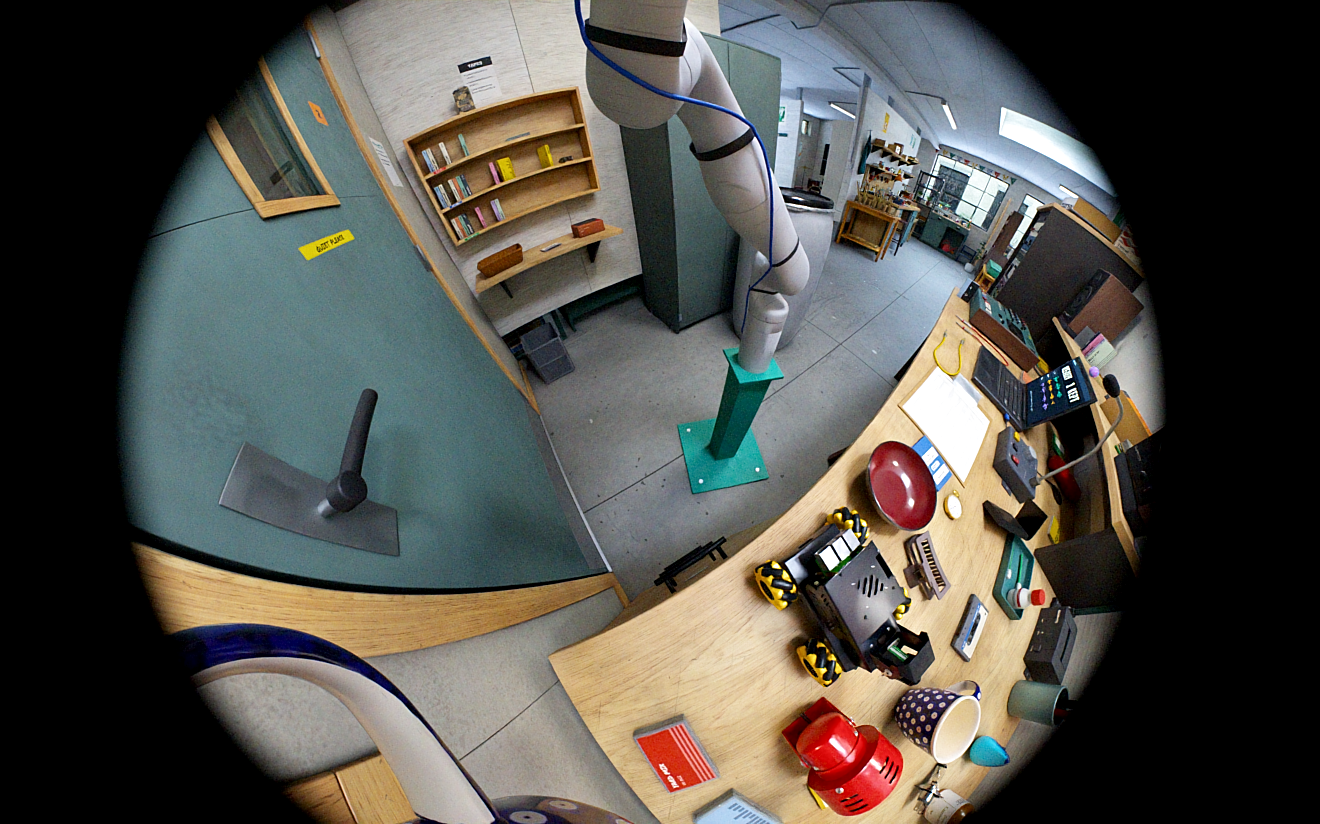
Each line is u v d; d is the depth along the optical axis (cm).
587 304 175.6
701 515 101.4
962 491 23.9
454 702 10.9
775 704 16.5
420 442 31.5
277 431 8.9
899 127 118.6
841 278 199.9
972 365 37.5
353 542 13.0
